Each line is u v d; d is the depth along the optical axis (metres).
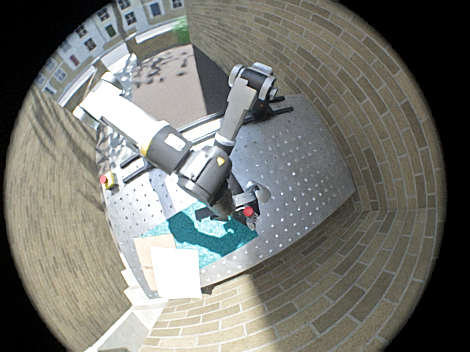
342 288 0.269
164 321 0.476
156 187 0.516
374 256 0.257
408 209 0.196
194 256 0.486
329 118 0.588
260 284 0.597
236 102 0.239
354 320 0.119
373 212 0.470
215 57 1.337
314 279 0.417
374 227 0.379
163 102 1.362
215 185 0.168
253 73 0.195
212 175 0.162
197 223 0.501
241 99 0.231
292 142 0.551
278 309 0.368
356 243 0.411
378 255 0.240
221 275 0.485
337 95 0.430
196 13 0.639
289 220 0.513
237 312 0.448
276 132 0.554
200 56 1.499
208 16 0.613
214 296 0.647
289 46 0.438
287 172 0.534
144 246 0.480
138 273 0.472
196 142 0.531
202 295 0.697
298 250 0.726
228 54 1.054
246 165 0.533
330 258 0.469
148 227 0.498
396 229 0.224
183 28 2.018
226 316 0.442
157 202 0.510
